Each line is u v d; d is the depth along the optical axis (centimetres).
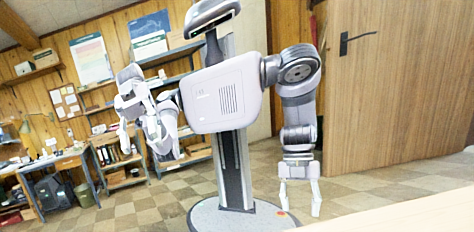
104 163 213.2
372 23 104.4
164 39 186.0
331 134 124.6
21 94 234.3
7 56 221.7
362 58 109.9
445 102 112.3
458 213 20.5
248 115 61.7
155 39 185.6
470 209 20.6
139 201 185.9
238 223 86.5
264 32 216.2
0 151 235.8
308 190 127.9
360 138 123.5
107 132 200.2
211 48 64.0
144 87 35.1
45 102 237.1
